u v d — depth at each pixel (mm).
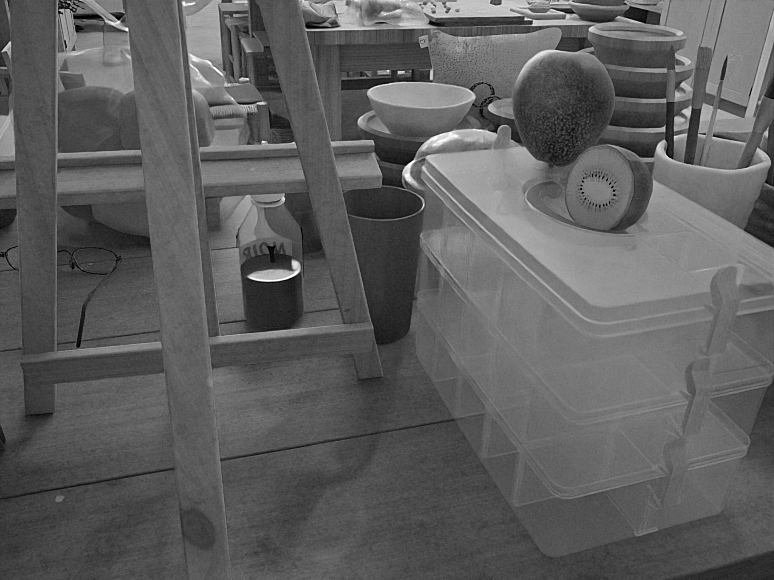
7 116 2279
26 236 438
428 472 498
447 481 491
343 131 3775
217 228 478
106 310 677
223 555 365
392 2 2188
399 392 577
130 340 634
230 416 546
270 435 528
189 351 344
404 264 600
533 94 488
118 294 704
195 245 336
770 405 574
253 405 558
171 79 322
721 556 440
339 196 467
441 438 530
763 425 552
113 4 6140
